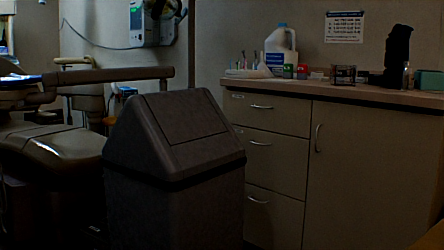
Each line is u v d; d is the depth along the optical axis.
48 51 4.853
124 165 1.090
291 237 1.458
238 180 1.192
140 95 1.042
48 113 2.423
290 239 1.463
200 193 1.049
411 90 1.156
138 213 1.083
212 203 1.100
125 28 2.965
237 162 1.162
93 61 2.602
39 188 1.747
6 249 1.655
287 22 1.825
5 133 1.934
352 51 1.596
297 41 1.800
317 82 1.407
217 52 2.222
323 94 1.246
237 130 1.594
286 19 1.826
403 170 1.090
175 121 1.067
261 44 1.968
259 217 1.572
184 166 0.988
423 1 1.331
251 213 1.604
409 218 1.091
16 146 1.737
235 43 2.104
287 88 1.352
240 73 1.544
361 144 1.185
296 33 1.797
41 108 4.914
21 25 4.509
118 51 3.097
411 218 1.086
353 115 1.192
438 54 1.325
